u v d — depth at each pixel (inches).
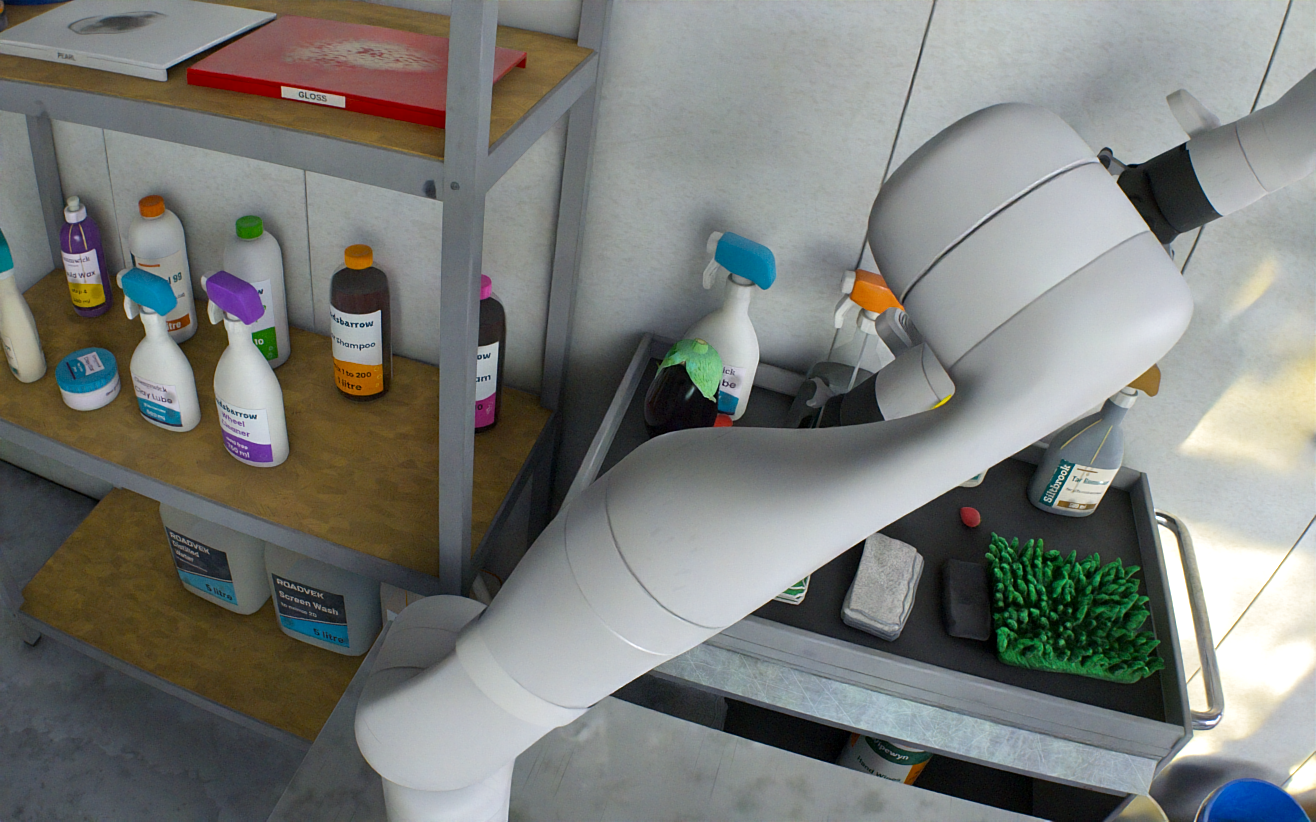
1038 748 36.00
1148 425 47.62
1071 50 37.88
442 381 37.48
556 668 17.65
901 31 39.66
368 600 63.70
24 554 73.11
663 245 49.42
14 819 55.25
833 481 13.93
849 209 45.45
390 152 31.95
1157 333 11.25
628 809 32.49
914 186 12.20
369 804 31.16
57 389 51.56
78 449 48.30
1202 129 29.17
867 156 43.60
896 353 29.44
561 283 50.89
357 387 53.39
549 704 18.45
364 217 53.31
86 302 56.25
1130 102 38.36
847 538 14.56
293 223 54.89
